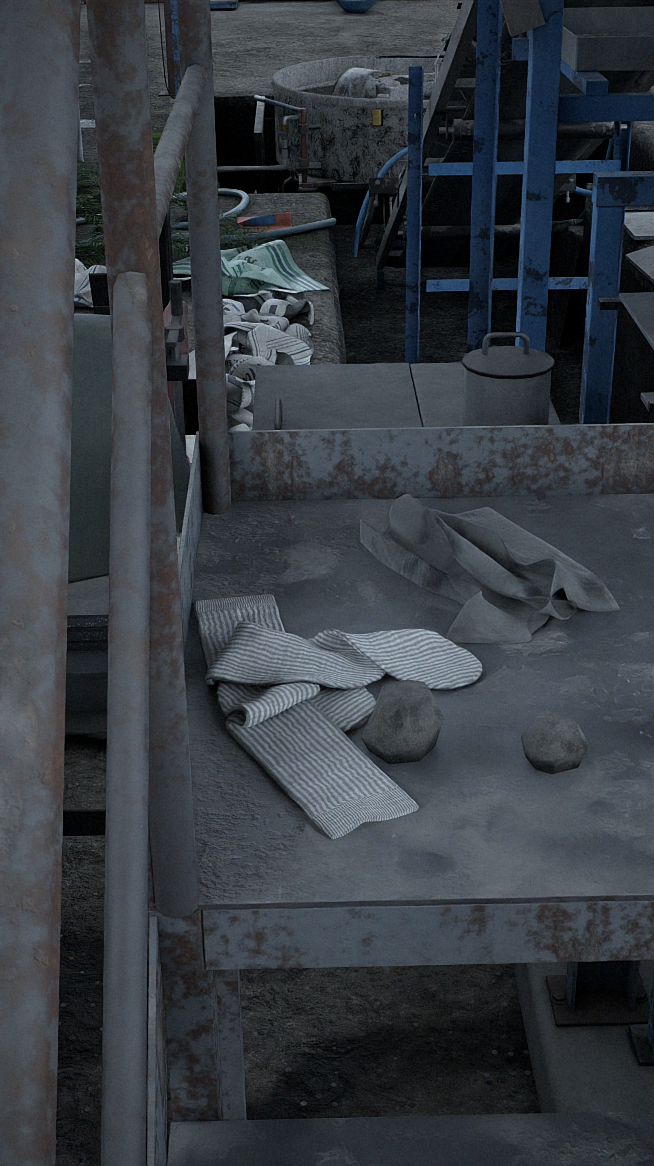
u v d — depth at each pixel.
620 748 1.376
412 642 1.526
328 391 2.498
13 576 0.543
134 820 0.862
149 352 0.943
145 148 0.921
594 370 2.726
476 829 1.270
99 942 2.752
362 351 8.515
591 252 2.657
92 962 2.705
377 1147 1.243
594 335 2.697
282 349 5.298
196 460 1.755
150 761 1.114
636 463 1.858
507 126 5.413
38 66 0.597
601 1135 1.251
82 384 1.915
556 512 1.831
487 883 1.207
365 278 9.812
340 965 1.218
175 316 2.298
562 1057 2.308
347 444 1.840
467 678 1.478
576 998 2.409
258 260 6.552
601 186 2.583
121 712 0.876
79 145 8.319
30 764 0.528
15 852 0.518
